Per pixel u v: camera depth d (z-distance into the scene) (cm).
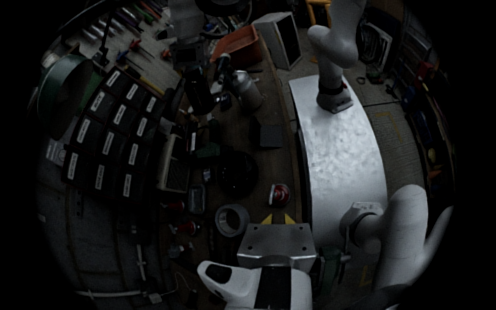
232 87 35.9
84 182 18.7
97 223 19.1
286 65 160.0
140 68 39.3
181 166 51.4
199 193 49.8
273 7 292.2
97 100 18.7
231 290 6.5
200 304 25.2
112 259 17.3
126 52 30.3
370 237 13.6
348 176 39.8
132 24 26.8
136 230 32.2
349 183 38.6
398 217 7.0
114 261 17.6
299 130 116.6
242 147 48.3
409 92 39.9
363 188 34.4
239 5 12.0
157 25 46.1
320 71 39.2
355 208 30.9
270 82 53.8
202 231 43.0
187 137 53.4
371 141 37.5
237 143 50.0
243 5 12.3
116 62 28.8
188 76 31.8
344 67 25.3
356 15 11.0
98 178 18.5
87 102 15.4
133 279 19.7
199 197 49.0
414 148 45.6
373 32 52.7
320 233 37.3
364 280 32.6
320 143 50.7
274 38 124.0
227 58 33.7
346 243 17.8
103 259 13.5
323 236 36.2
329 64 34.5
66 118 6.7
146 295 17.4
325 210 40.2
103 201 25.0
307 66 154.4
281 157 39.9
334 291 44.9
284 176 37.3
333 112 50.6
